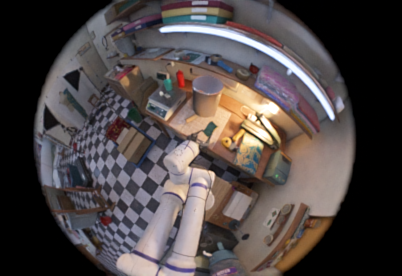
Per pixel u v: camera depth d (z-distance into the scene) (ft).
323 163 0.911
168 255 2.360
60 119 3.078
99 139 5.566
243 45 1.524
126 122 4.957
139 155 4.543
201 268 1.199
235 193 3.128
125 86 4.430
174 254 0.602
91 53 3.029
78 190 2.343
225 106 3.165
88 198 2.710
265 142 2.622
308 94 1.242
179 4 0.525
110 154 5.202
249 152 2.545
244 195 2.982
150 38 2.282
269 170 2.189
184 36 1.948
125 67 4.394
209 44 1.962
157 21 1.204
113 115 6.223
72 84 2.278
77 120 5.242
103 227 3.208
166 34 2.009
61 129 3.514
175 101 2.779
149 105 2.949
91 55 3.211
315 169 1.158
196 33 1.740
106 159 5.080
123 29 1.155
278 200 2.047
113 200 4.202
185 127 2.912
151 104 2.921
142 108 5.125
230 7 0.542
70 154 5.026
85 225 1.579
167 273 0.305
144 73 4.740
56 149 4.780
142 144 4.374
